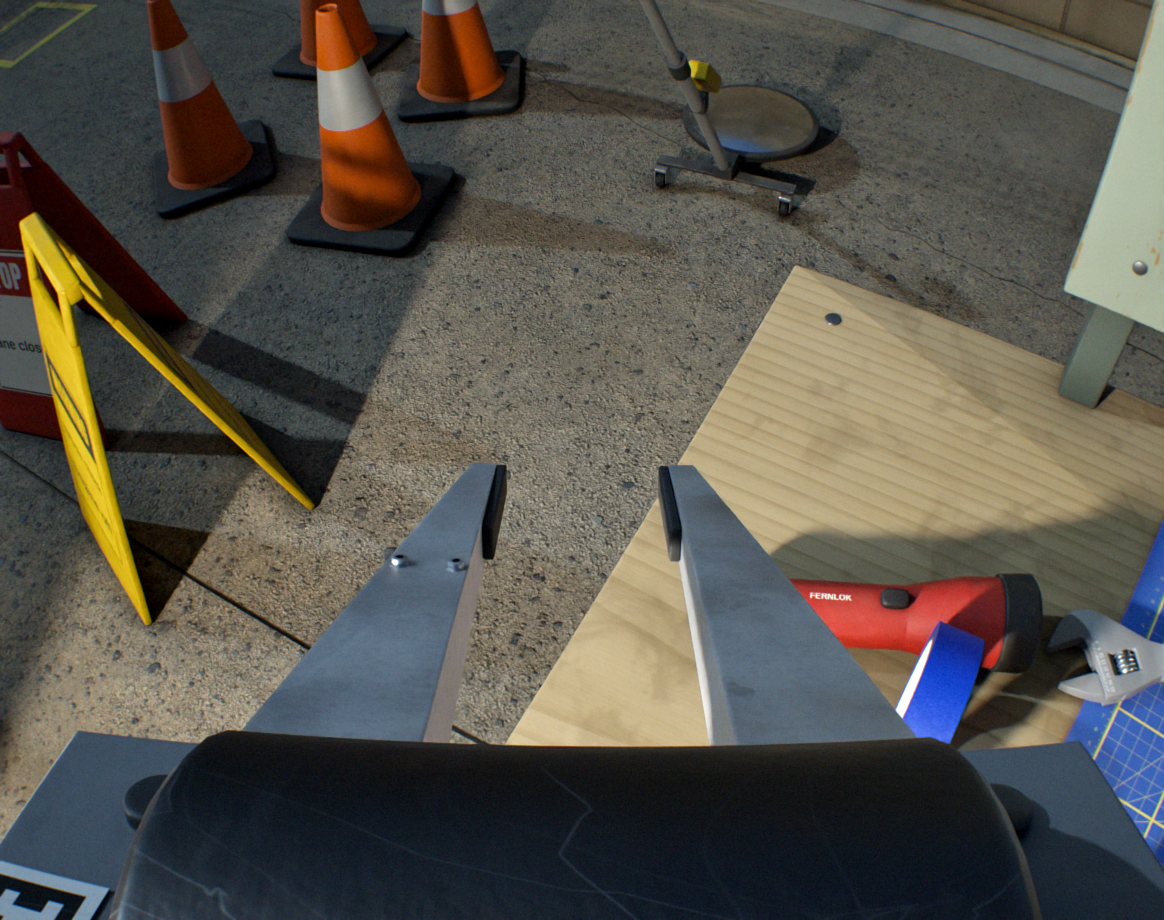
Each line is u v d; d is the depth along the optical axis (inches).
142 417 68.70
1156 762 18.15
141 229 82.76
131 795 2.68
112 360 72.65
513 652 55.99
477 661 55.77
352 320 72.97
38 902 2.26
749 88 83.68
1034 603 18.56
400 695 4.58
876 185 79.63
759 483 23.42
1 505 64.68
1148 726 18.68
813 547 22.27
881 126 85.15
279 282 76.33
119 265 66.96
